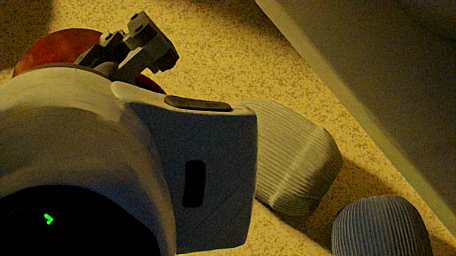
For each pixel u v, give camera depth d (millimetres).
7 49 1011
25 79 553
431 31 601
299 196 941
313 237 980
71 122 463
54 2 1031
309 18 603
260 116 952
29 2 1028
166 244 436
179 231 566
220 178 569
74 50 758
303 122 962
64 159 425
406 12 602
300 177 938
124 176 433
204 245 573
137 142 483
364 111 591
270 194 947
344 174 1003
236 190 573
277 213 984
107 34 729
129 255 419
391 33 605
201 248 573
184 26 1036
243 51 1033
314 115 1019
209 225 572
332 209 991
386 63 599
